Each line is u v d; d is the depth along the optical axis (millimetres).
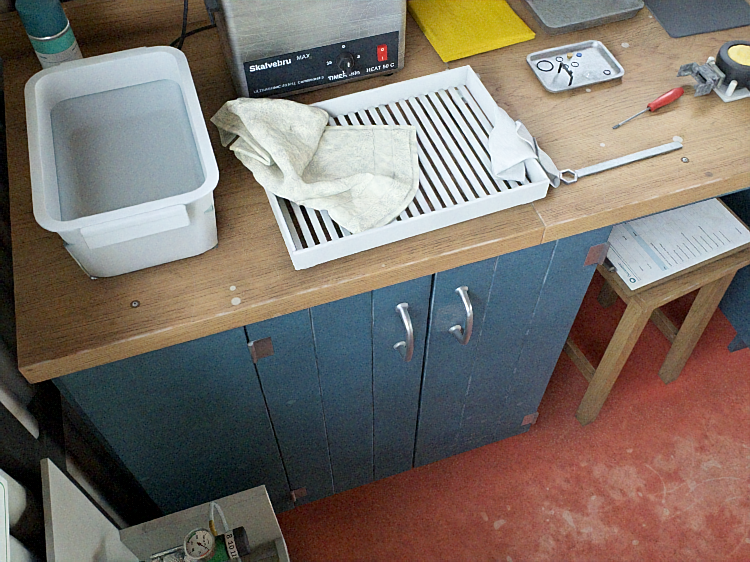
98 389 970
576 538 1604
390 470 1580
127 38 1232
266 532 1394
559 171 1030
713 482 1677
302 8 1010
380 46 1099
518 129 1022
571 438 1741
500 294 1120
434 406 1381
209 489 1347
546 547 1593
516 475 1688
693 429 1754
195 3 1231
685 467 1698
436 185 1004
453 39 1208
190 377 1020
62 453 1096
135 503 1498
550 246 1055
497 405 1481
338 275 940
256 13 993
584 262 1125
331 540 1603
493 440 1642
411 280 1007
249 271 944
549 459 1710
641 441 1736
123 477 1513
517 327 1229
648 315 1422
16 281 936
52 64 1029
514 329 1231
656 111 1122
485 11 1261
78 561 953
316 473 1455
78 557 957
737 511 1638
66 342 883
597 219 1015
